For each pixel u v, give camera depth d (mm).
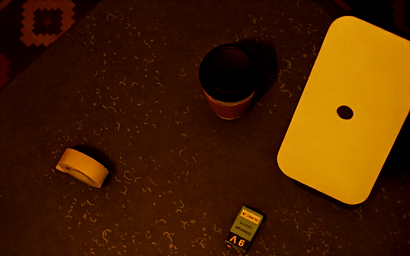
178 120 1132
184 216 1095
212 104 1077
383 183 1100
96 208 1101
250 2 1178
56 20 2034
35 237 1093
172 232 1089
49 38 2021
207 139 1124
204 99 1140
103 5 1183
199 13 1176
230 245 1070
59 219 1098
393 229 1083
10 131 1134
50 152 1124
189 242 1085
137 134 1128
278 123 1127
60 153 1124
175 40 1165
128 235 1090
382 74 805
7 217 1101
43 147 1127
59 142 1128
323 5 2026
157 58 1158
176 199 1102
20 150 1126
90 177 1065
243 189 1103
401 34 793
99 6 1183
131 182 1110
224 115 1101
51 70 1158
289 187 1102
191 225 1091
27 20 2036
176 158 1117
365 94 818
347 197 866
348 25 799
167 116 1134
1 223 1099
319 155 858
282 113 1131
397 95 808
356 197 863
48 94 1148
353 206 1077
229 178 1108
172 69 1153
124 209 1100
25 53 2012
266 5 1176
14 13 2042
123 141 1126
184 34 1167
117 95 1145
